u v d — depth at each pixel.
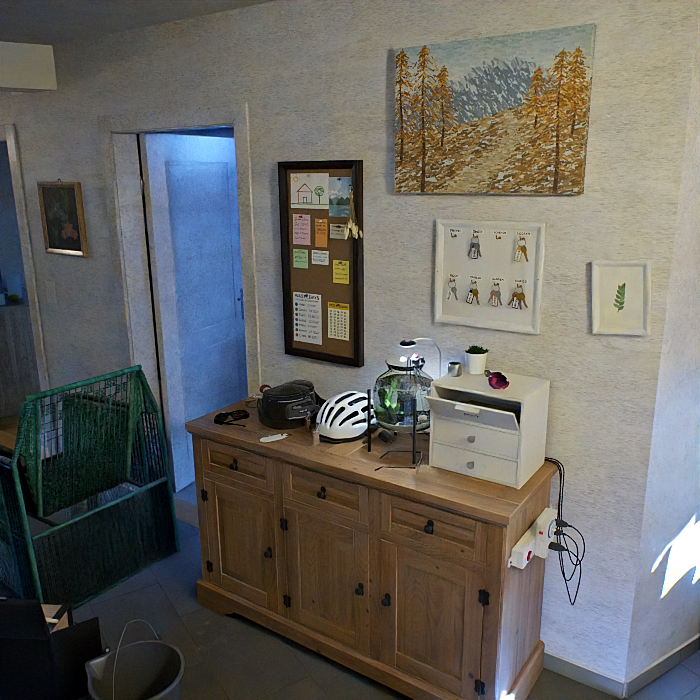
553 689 2.404
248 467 2.554
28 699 2.361
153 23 2.908
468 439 2.133
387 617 2.312
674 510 2.280
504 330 2.312
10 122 3.721
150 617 2.818
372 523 2.257
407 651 2.299
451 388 2.156
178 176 3.638
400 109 2.316
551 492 2.344
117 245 3.388
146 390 3.089
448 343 2.448
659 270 1.988
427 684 2.273
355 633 2.418
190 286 3.824
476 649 2.124
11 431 4.887
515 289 2.247
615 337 2.104
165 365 3.692
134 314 3.509
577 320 2.160
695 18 1.801
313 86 2.538
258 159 2.769
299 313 2.804
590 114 2.003
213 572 2.822
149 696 2.328
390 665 2.354
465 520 2.041
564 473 2.285
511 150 2.127
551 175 2.074
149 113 3.048
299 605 2.558
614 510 2.228
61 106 3.433
